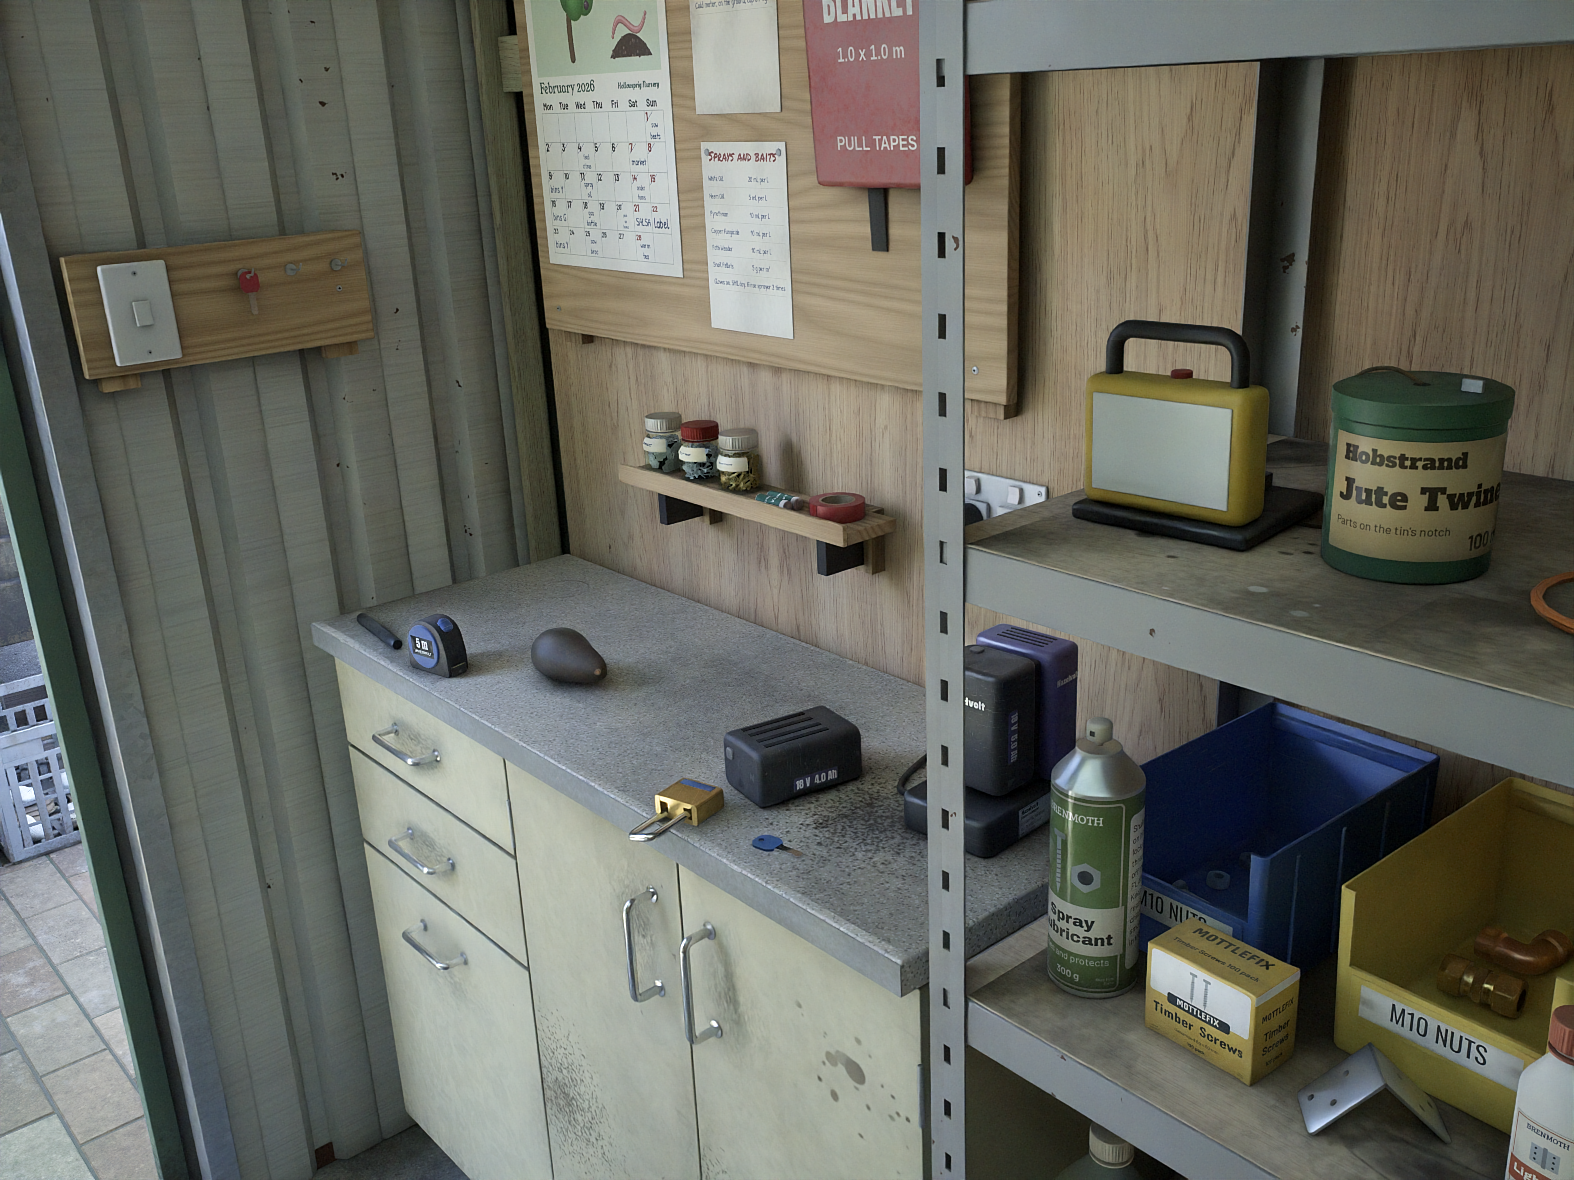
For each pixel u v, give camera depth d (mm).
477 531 2128
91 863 1895
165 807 1911
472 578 2155
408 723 1790
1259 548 908
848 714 1544
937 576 964
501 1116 1880
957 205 870
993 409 1424
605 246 1833
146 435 1787
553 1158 1782
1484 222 1045
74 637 1838
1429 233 1077
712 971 1369
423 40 1904
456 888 1804
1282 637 775
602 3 1711
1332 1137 905
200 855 1958
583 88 1784
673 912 1398
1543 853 1076
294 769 2019
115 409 1759
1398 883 997
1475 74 1025
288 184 1849
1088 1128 1346
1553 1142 805
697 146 1645
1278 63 1102
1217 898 1162
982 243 1359
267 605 1939
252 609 1927
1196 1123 922
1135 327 925
